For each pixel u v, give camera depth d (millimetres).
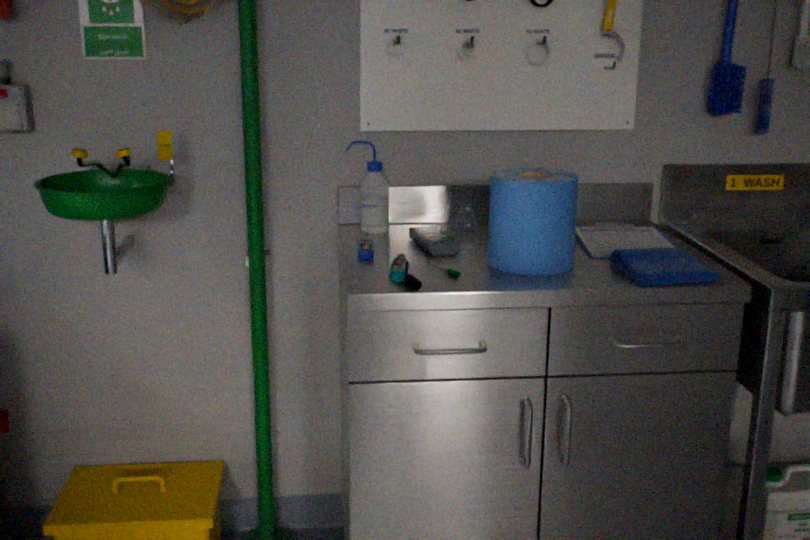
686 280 1937
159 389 2541
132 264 2440
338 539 2636
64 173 2219
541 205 1952
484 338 1934
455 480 2017
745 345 2170
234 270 2472
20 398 2510
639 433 2030
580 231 2365
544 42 2298
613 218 2504
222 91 2343
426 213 2450
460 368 1947
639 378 1994
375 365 1926
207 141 2373
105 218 2046
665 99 2460
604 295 1911
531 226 1965
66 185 2220
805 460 2802
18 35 2261
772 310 1925
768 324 1960
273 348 2541
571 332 1949
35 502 2596
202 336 2512
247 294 2493
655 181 2519
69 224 2396
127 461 2589
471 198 2451
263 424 2487
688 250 2079
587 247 2210
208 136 2370
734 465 2750
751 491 2064
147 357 2513
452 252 2144
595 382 1986
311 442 2628
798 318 1987
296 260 2481
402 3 2313
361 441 1970
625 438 2030
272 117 2373
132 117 2339
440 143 2433
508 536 2068
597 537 2091
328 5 2312
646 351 1978
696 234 2363
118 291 2456
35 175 2354
